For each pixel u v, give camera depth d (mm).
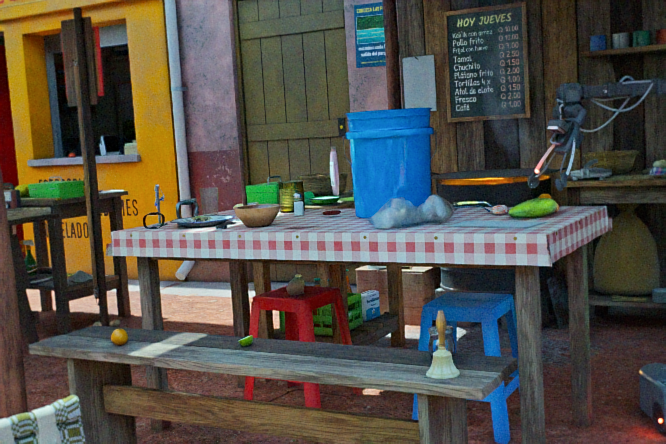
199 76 6294
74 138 9643
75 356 2703
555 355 3930
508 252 2439
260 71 6120
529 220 2710
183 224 3113
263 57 6094
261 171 6215
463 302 3033
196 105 6337
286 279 6221
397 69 5250
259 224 2980
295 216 3291
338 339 3749
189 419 2676
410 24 5183
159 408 2731
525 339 2502
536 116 4883
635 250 4262
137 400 2773
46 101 7292
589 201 4165
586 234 2757
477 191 4348
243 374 2393
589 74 4715
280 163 6129
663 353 3857
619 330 4311
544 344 4141
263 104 6140
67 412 2537
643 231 4299
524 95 4887
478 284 4402
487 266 2545
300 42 5936
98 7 6635
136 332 2880
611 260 4300
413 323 4684
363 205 3048
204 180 6383
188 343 2682
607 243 4321
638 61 4587
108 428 2864
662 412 2890
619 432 2942
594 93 2900
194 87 6327
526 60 4853
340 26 5763
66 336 2885
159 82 6436
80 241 7023
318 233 2735
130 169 6676
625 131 4660
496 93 4964
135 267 6768
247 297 3691
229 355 2506
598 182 4075
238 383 3718
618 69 4609
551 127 2782
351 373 2246
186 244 2995
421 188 3024
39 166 7151
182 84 6377
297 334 3626
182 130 6342
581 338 2976
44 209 4633
